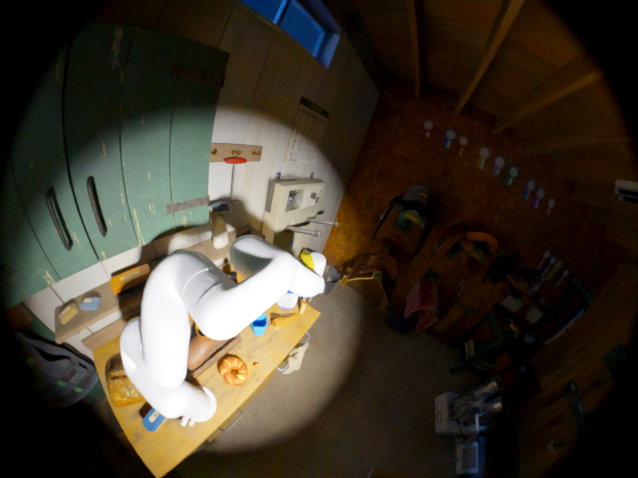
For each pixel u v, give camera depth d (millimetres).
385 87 1260
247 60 361
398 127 1374
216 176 556
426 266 1692
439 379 1308
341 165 1461
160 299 173
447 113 1086
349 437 781
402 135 1386
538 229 900
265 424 756
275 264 253
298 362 724
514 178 941
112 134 117
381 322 1915
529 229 964
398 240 1773
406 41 606
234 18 216
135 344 157
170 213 286
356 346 1557
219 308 170
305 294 457
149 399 144
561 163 537
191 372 398
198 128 250
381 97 1324
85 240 129
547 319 885
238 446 557
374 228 1871
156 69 115
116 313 335
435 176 1369
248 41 309
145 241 254
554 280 837
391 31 562
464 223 1336
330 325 1710
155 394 154
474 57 433
